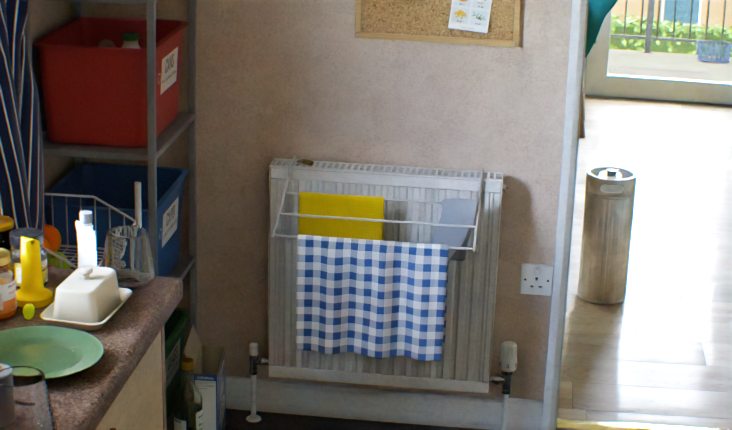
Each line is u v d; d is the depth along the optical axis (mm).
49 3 3730
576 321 4929
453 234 3764
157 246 3627
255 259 4079
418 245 3657
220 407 3961
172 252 3913
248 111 3951
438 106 3890
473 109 3882
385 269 3678
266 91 3929
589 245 5045
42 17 3685
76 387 2177
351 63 3880
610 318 4963
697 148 7072
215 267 4099
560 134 3876
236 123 3965
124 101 3551
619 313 5009
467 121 3893
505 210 3957
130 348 2326
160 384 2636
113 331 2385
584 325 4897
